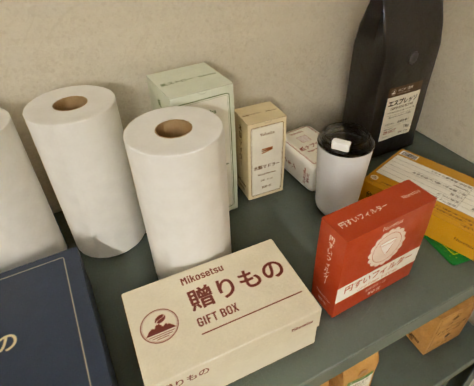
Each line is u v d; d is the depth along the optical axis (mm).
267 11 662
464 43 750
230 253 549
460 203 597
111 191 525
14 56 525
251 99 745
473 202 598
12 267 516
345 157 551
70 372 374
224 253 521
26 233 504
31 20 512
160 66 627
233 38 660
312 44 742
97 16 546
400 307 509
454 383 996
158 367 381
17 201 479
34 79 552
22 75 542
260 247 503
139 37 587
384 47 640
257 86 736
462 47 756
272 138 627
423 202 460
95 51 569
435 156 780
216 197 453
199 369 386
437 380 786
